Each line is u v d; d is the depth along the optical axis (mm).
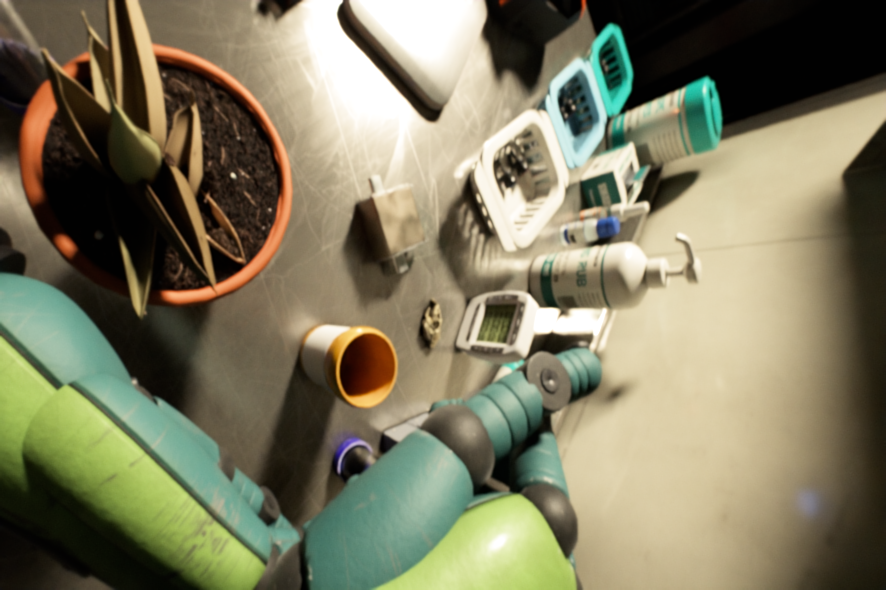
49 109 116
